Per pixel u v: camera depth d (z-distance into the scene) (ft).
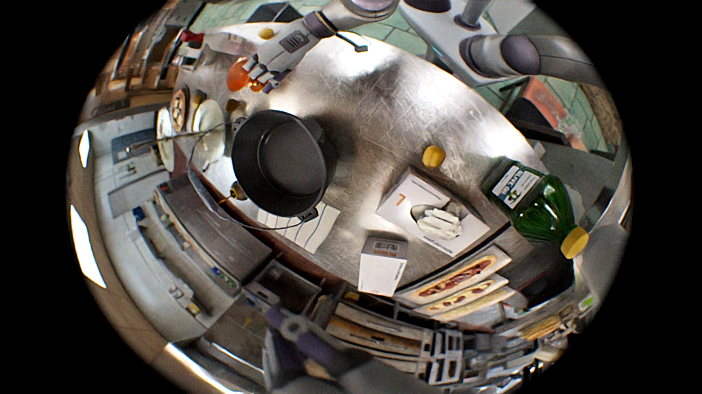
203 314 3.987
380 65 0.927
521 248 1.127
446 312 1.896
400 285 1.862
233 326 4.414
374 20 0.401
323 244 1.894
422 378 2.555
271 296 5.364
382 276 1.459
